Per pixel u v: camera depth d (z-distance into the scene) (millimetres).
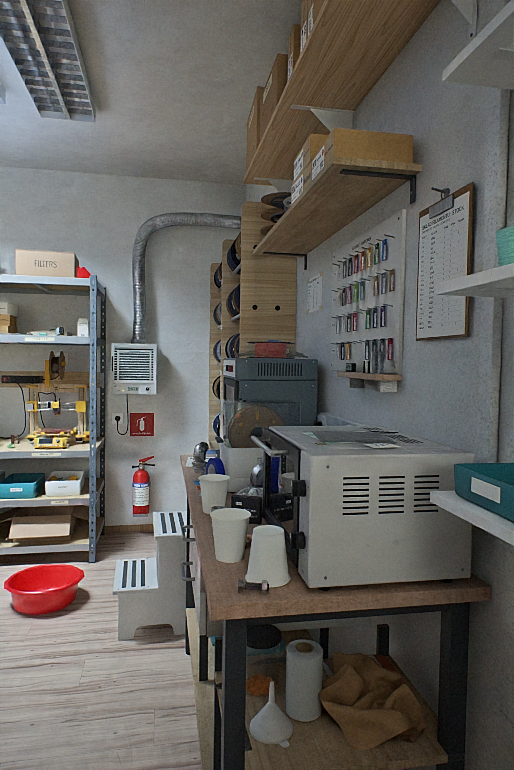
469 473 798
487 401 1015
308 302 2333
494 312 1001
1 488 3330
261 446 1178
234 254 2995
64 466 3962
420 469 993
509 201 990
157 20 2135
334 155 1297
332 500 964
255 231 2490
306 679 1134
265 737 1081
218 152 3479
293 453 1072
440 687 1083
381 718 1077
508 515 708
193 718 1961
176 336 4071
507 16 687
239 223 3858
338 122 1790
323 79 1593
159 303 4037
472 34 1104
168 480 4106
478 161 1088
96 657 2351
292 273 2531
